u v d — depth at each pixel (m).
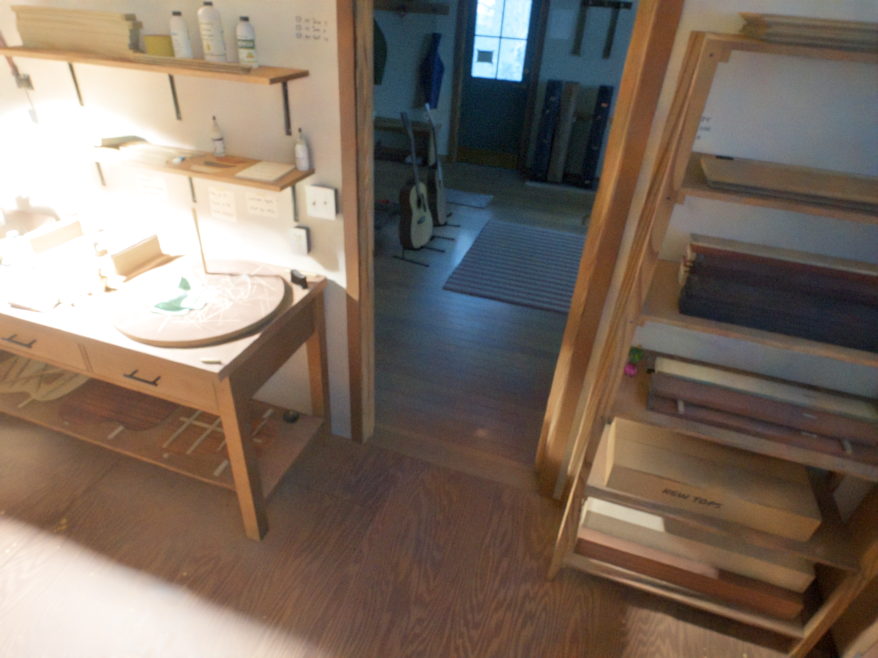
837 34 1.025
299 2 1.668
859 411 1.543
